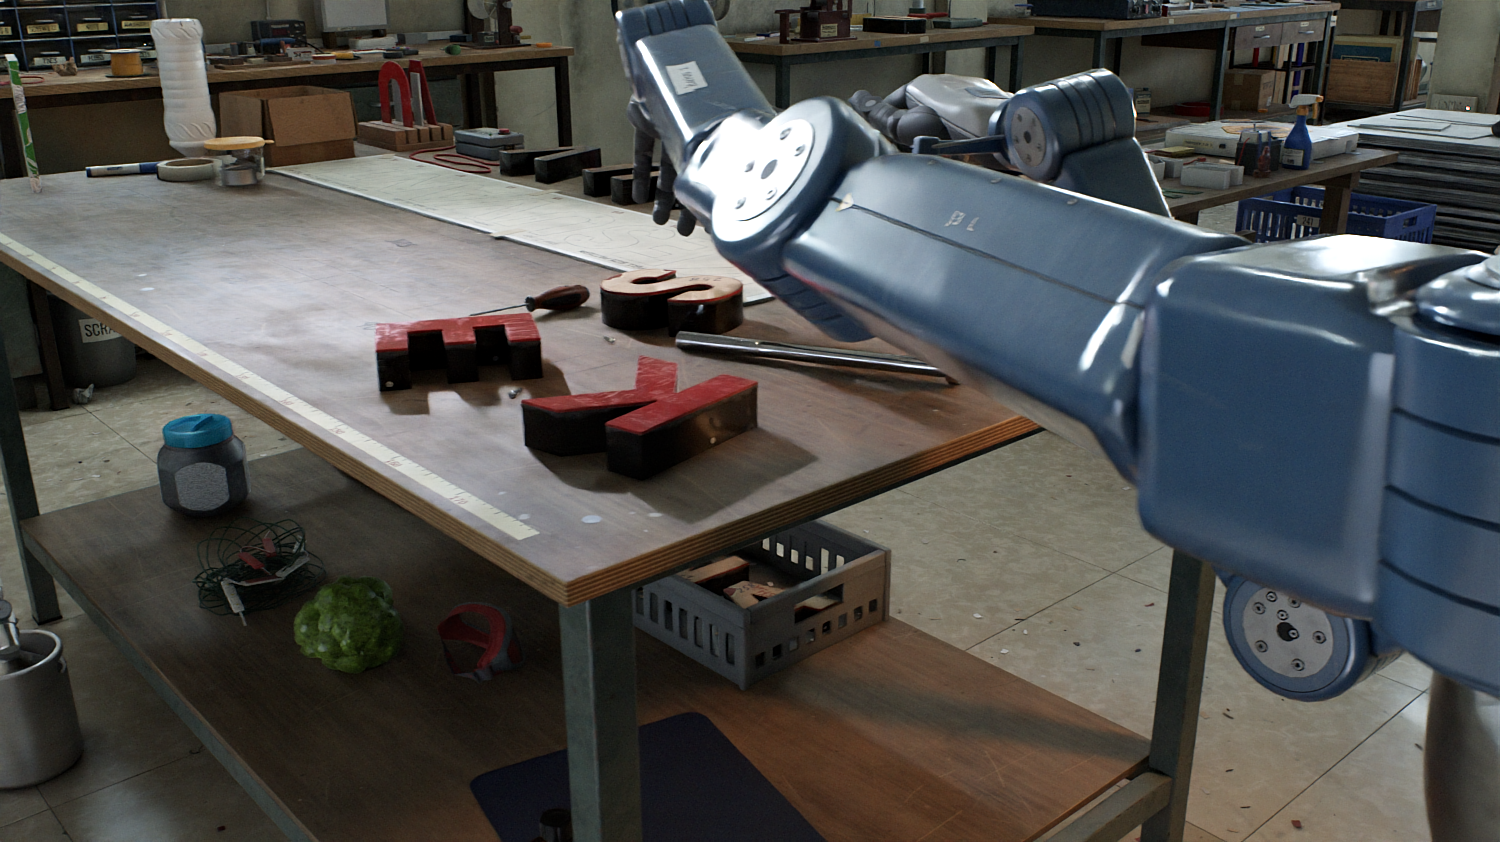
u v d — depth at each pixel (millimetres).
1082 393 501
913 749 1708
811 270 702
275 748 1721
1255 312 423
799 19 5644
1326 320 400
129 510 2444
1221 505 448
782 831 1551
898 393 1207
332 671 1901
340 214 2011
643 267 1651
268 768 1680
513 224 1905
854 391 1214
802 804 1602
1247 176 4002
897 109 1276
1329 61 8246
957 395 1201
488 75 4864
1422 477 373
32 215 2023
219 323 1445
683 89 970
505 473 1035
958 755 1695
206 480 2360
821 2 5177
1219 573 1030
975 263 589
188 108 2385
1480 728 527
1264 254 460
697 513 960
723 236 770
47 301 3525
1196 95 8115
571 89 5162
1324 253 455
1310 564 419
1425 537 375
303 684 1869
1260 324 421
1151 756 1686
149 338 1398
